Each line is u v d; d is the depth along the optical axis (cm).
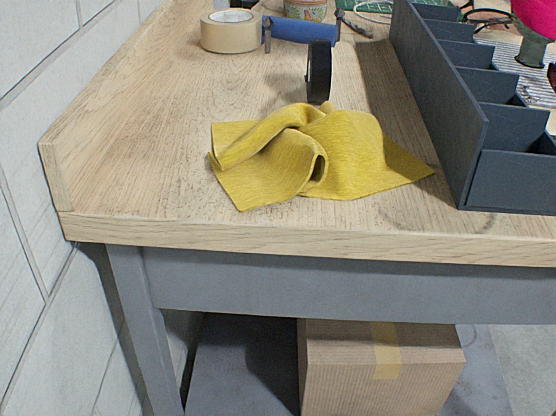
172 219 46.8
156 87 69.5
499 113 52.7
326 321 95.5
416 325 94.9
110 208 47.6
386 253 47.8
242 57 79.0
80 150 47.6
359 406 97.4
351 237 46.8
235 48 78.9
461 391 107.1
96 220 47.3
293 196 49.1
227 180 51.1
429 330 93.9
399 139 59.5
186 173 52.5
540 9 72.1
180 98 66.7
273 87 70.0
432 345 91.1
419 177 52.6
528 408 123.6
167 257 54.8
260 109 64.5
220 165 52.8
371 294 56.7
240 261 54.5
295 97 67.6
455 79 50.4
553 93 73.4
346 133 50.3
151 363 66.7
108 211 47.2
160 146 56.8
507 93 61.9
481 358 114.2
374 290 56.2
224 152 51.2
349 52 82.4
